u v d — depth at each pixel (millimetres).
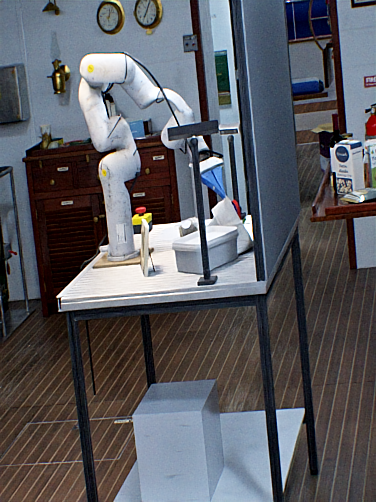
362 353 6333
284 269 8155
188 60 7883
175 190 7589
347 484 4875
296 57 16672
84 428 4181
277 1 4567
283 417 4933
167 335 7141
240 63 3825
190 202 7944
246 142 3864
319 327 6855
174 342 6993
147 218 4858
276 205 4225
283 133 4505
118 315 4073
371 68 7657
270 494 4268
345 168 5870
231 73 9610
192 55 7872
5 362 7110
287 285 7785
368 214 5507
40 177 7752
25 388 6610
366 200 5634
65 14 7994
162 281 4120
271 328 6980
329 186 6166
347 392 5837
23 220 8309
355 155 5841
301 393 5917
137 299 4037
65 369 6820
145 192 7630
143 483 4315
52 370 6837
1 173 7658
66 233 7783
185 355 6739
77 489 5227
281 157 4416
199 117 7936
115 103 8033
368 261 7879
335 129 5974
